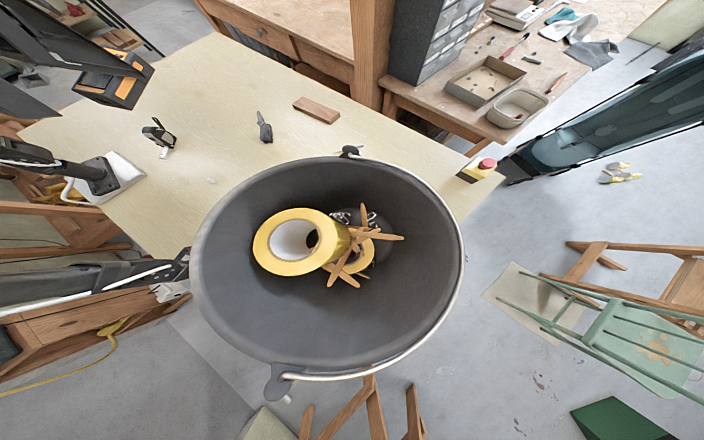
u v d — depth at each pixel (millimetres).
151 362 1027
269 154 478
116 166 460
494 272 1132
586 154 887
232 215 174
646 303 692
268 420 913
